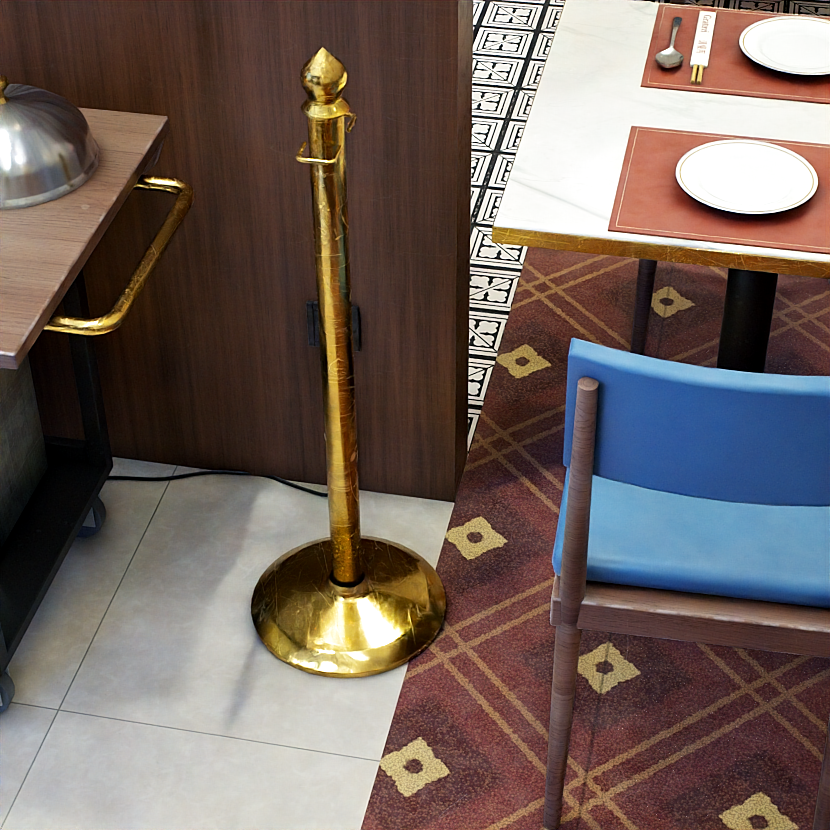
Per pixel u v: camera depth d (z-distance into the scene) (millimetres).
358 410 2905
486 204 3735
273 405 2937
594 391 1942
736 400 1908
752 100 2548
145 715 2622
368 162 2597
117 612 2791
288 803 2491
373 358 2829
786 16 2709
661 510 2274
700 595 2212
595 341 3347
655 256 2273
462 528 2938
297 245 2719
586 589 2222
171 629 2761
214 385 2936
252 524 2951
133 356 2933
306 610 2734
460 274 2733
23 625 2570
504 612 2784
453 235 2647
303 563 2822
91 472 2829
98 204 2303
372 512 2972
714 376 1906
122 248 2795
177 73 2569
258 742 2579
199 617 2781
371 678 2676
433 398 2855
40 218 2277
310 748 2569
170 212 2343
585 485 2048
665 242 2259
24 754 2565
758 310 2671
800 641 2181
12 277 2171
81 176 2338
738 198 2317
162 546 2910
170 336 2889
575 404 1992
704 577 2187
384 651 2685
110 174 2362
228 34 2511
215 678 2679
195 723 2608
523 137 2470
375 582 2771
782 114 2515
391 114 2537
